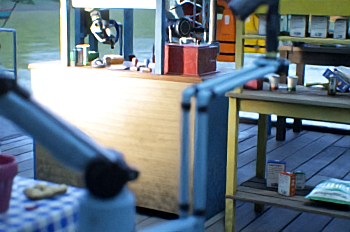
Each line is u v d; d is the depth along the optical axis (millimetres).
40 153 4093
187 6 6488
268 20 1376
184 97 1227
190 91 1231
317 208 3287
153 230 1204
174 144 3592
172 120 3575
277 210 3933
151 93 3616
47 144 1099
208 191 3701
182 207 1263
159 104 3601
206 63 3622
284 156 5280
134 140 3721
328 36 3187
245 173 4749
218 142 3751
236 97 3367
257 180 3781
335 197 3256
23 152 5271
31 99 1047
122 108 3728
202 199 1230
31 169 4760
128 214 1126
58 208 1628
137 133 3703
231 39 6302
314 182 4544
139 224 3654
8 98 1079
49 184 1714
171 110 3569
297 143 5764
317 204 3362
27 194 1686
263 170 3841
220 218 3780
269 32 1379
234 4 1350
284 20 6176
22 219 1542
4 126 6275
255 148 5551
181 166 1253
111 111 3770
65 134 1100
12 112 1083
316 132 6252
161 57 3559
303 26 3199
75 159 1102
